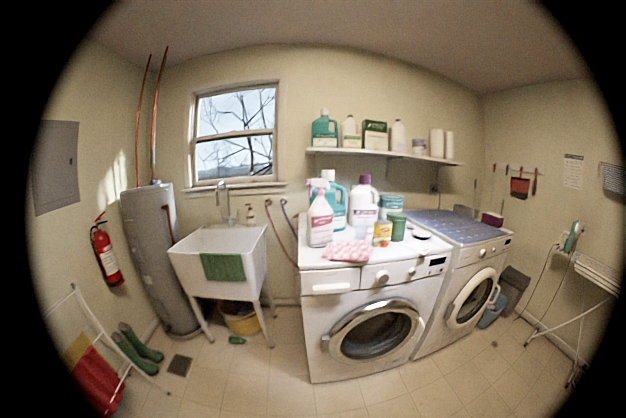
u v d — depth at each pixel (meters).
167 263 0.920
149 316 0.922
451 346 0.975
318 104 1.219
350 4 0.590
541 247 0.861
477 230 0.843
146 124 0.956
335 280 0.607
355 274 0.613
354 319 0.629
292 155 1.297
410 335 0.731
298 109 1.208
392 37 0.884
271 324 1.360
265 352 1.060
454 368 0.772
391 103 1.287
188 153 1.141
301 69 1.115
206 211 1.292
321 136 1.112
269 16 0.666
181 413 0.373
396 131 1.170
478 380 0.589
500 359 0.652
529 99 0.738
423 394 0.657
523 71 0.559
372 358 0.746
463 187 1.614
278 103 1.171
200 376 0.706
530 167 0.954
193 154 1.186
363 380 0.853
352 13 0.677
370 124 1.174
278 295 1.595
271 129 1.254
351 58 1.134
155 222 0.833
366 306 0.648
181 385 0.570
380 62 1.168
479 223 0.979
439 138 1.238
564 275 0.517
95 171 0.484
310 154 1.316
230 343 1.069
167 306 0.905
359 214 0.932
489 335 0.926
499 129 1.264
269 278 1.533
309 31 0.887
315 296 0.618
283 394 0.738
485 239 0.708
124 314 0.636
